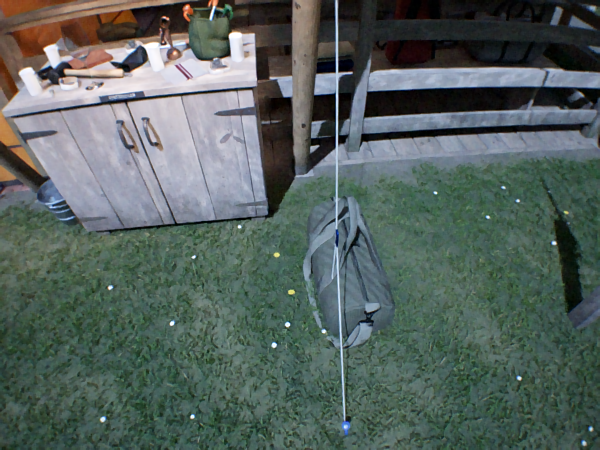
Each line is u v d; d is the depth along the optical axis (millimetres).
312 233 1408
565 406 1061
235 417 1111
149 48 1140
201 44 1198
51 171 1327
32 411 1109
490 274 1466
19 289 1453
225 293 1446
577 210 1694
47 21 1347
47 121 1161
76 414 1113
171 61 1262
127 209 1531
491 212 1707
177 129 1255
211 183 1466
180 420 1111
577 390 1104
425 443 1034
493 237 1599
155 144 1290
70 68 1206
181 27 3783
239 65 1208
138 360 1247
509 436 1025
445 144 2109
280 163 2026
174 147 1312
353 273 1211
